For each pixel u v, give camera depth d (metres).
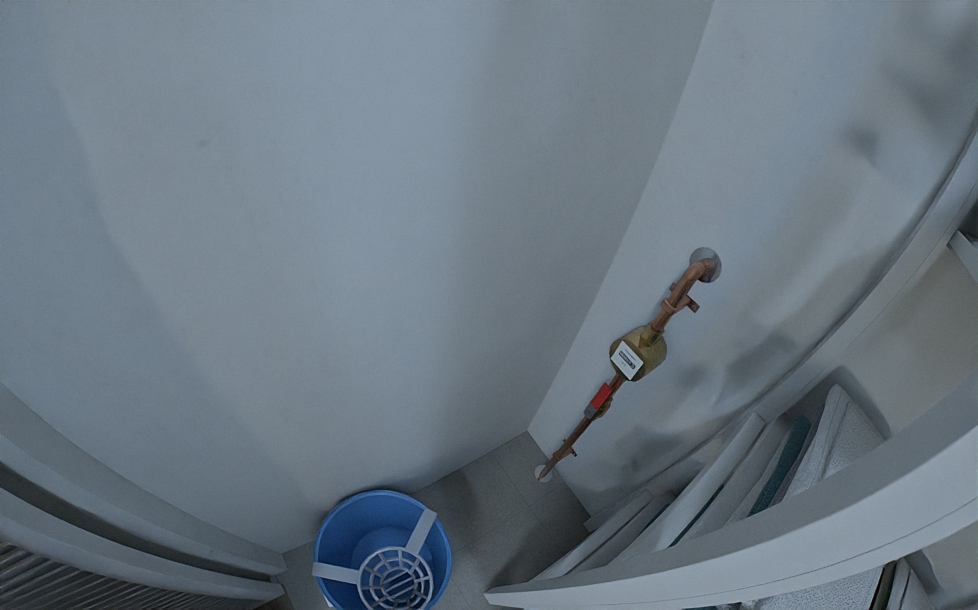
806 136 0.295
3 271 0.120
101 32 0.094
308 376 0.410
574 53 0.291
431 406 0.651
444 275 0.424
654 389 0.658
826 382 0.361
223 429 0.381
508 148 0.340
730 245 0.442
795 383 0.377
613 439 0.813
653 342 0.564
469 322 0.525
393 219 0.328
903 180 0.209
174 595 0.393
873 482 0.077
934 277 0.203
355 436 0.575
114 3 0.088
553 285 0.587
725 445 0.418
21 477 0.161
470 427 0.849
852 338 0.295
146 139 0.158
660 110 0.415
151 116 0.151
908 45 0.136
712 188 0.435
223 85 0.169
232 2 0.135
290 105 0.205
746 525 0.151
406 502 0.768
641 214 0.559
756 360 0.455
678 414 0.621
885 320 0.272
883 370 0.283
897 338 0.260
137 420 0.287
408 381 0.546
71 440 0.236
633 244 0.595
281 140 0.219
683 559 0.180
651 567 0.211
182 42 0.133
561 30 0.265
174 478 0.380
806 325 0.373
